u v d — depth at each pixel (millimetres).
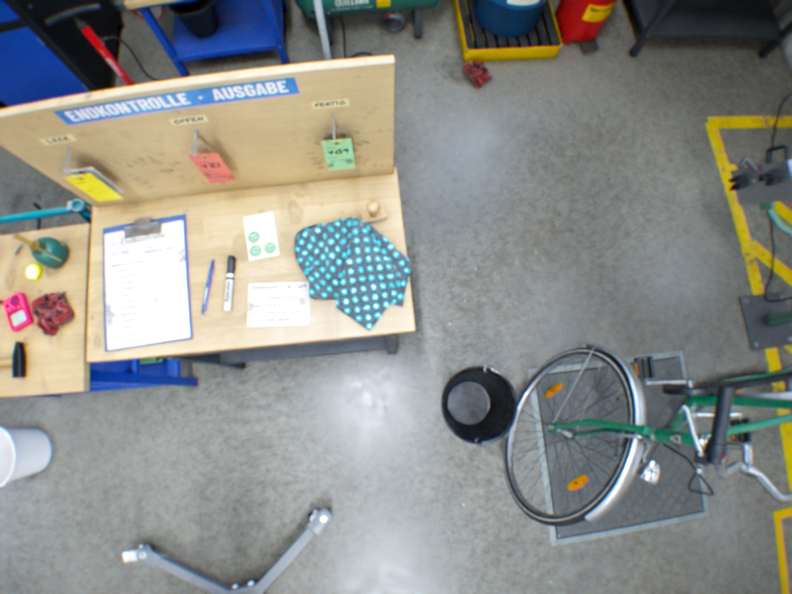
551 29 2307
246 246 1067
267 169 1014
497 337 2050
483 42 2283
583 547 1862
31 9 1630
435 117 2278
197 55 2177
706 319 2071
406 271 1050
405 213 2169
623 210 2182
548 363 1874
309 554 1854
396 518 1888
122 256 1056
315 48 2364
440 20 2407
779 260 2136
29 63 1855
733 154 2257
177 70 2337
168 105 748
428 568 1845
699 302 2088
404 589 1827
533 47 2271
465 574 1840
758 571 1827
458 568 1845
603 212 2178
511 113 2287
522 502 1656
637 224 2167
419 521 1886
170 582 1821
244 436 1954
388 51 2361
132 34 2392
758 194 1611
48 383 1162
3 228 2149
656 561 1846
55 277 1224
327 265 1043
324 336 1024
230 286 1031
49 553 1833
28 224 2154
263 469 1926
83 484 1900
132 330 1019
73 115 731
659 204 2190
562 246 2140
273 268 1056
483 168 2221
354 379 2008
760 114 2314
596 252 2136
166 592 1811
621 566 1843
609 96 2317
